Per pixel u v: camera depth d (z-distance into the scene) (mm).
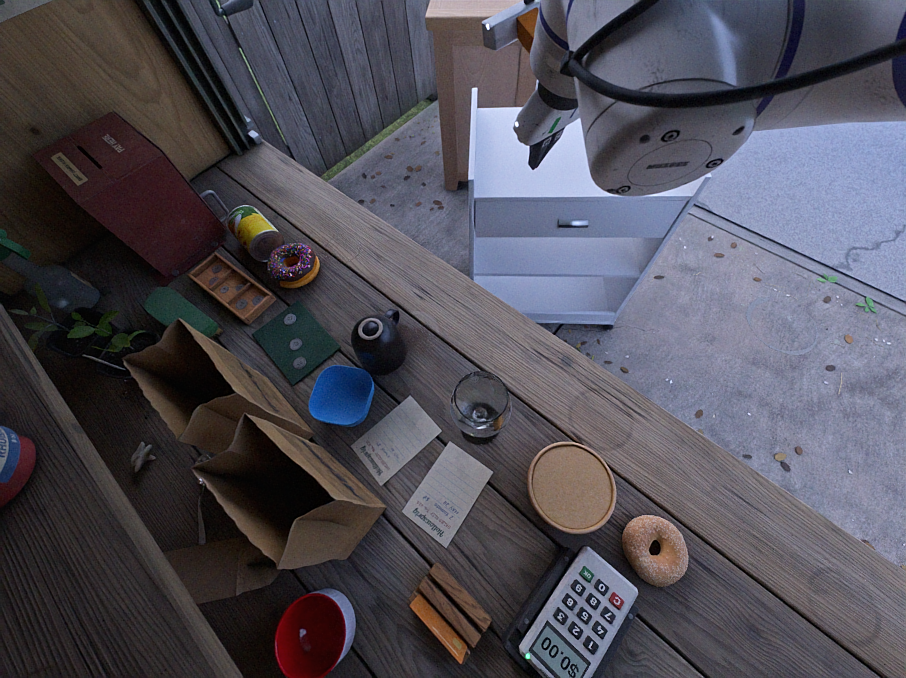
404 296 773
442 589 532
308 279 785
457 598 513
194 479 633
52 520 293
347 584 553
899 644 486
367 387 680
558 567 506
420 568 556
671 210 1046
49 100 714
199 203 795
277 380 706
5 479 287
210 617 544
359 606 540
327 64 1823
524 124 465
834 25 228
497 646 510
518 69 1518
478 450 627
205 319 722
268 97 1706
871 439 1392
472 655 507
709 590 524
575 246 1376
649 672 488
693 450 606
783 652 490
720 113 221
